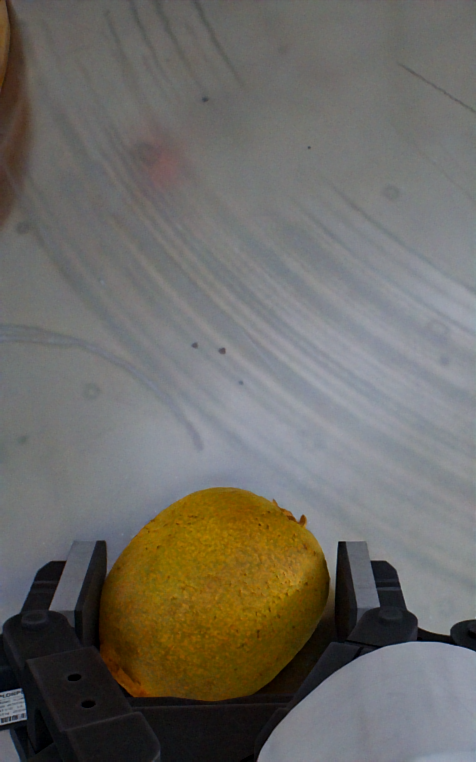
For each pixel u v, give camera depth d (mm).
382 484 294
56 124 342
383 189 335
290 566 246
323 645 275
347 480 294
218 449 297
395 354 311
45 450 295
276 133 343
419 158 340
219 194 332
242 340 311
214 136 342
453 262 324
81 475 292
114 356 308
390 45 359
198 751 178
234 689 241
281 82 351
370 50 358
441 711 76
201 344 310
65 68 351
